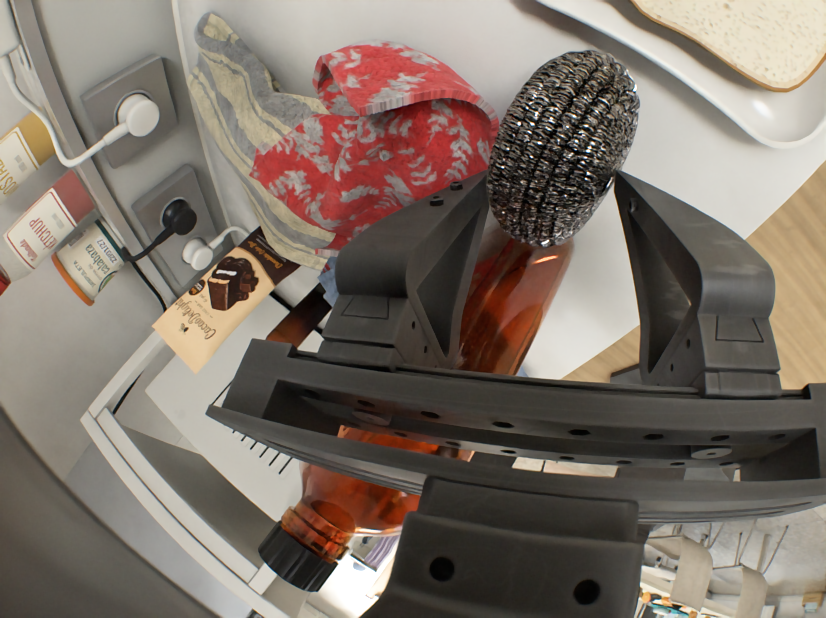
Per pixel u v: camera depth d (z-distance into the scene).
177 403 0.429
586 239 0.185
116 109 0.207
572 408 0.060
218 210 0.434
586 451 0.076
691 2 0.068
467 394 0.067
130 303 0.537
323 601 3.241
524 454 0.086
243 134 0.230
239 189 0.375
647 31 0.090
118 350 0.554
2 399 0.303
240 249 0.357
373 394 0.073
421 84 0.127
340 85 0.129
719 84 0.086
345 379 0.076
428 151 0.181
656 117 0.118
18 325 0.310
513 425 0.067
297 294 0.503
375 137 0.166
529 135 0.092
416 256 0.083
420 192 0.209
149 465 0.339
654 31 0.089
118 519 0.317
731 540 1.984
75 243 0.318
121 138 0.230
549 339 0.264
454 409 0.066
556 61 0.088
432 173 0.195
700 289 0.059
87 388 0.503
